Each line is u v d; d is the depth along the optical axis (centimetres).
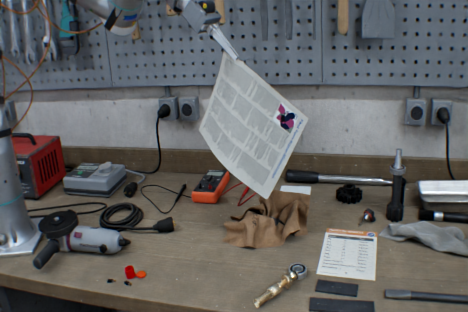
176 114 164.6
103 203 151.2
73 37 157.3
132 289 109.2
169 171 171.8
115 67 162.6
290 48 143.7
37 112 184.8
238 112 111.3
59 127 184.1
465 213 127.8
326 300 99.7
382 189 146.2
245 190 150.9
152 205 148.6
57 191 163.9
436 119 139.2
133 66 160.6
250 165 113.5
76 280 113.7
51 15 162.6
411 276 104.9
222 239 126.6
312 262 113.9
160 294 106.9
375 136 150.3
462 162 141.0
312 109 153.2
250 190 153.2
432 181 138.8
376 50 136.6
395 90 143.5
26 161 152.1
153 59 157.6
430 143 145.9
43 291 114.9
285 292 104.3
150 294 107.1
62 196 159.7
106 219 138.5
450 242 112.4
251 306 100.9
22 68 174.0
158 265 117.8
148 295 106.8
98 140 180.8
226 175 157.1
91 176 157.1
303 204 128.5
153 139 173.7
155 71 158.9
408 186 146.5
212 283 109.5
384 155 149.3
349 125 151.5
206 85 160.6
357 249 117.0
